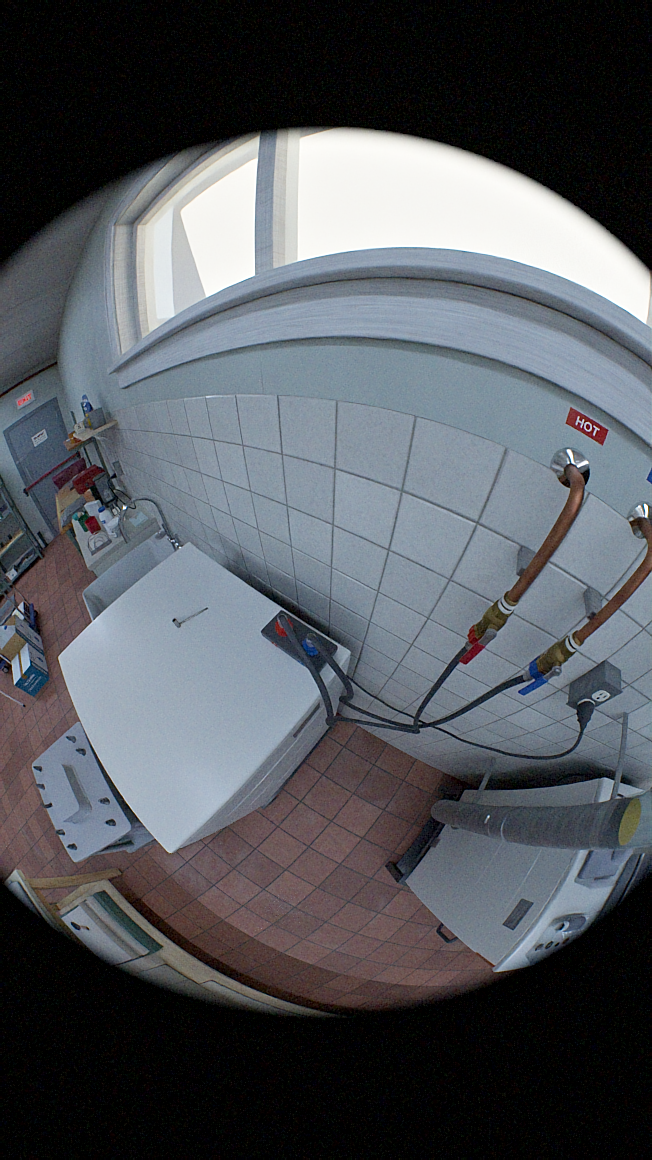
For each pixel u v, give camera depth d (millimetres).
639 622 161
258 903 528
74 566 2244
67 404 1901
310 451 378
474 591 350
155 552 1232
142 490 1139
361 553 456
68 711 1159
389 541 401
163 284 320
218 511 700
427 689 613
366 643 650
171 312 397
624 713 207
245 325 260
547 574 252
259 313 236
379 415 276
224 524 727
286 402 339
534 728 424
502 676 408
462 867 375
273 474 463
